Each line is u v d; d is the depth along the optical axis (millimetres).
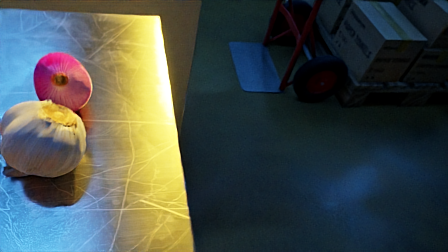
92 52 316
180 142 1402
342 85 1651
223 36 1933
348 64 1702
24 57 296
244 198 1290
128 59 319
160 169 250
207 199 1259
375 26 1522
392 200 1414
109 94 287
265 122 1564
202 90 1622
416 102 1818
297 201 1325
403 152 1606
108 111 275
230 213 1240
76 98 244
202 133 1454
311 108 1683
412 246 1292
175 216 229
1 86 271
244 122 1540
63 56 244
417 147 1645
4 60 289
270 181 1362
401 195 1439
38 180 227
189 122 1480
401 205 1406
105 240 210
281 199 1318
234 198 1282
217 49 1846
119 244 210
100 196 228
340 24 1844
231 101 1610
